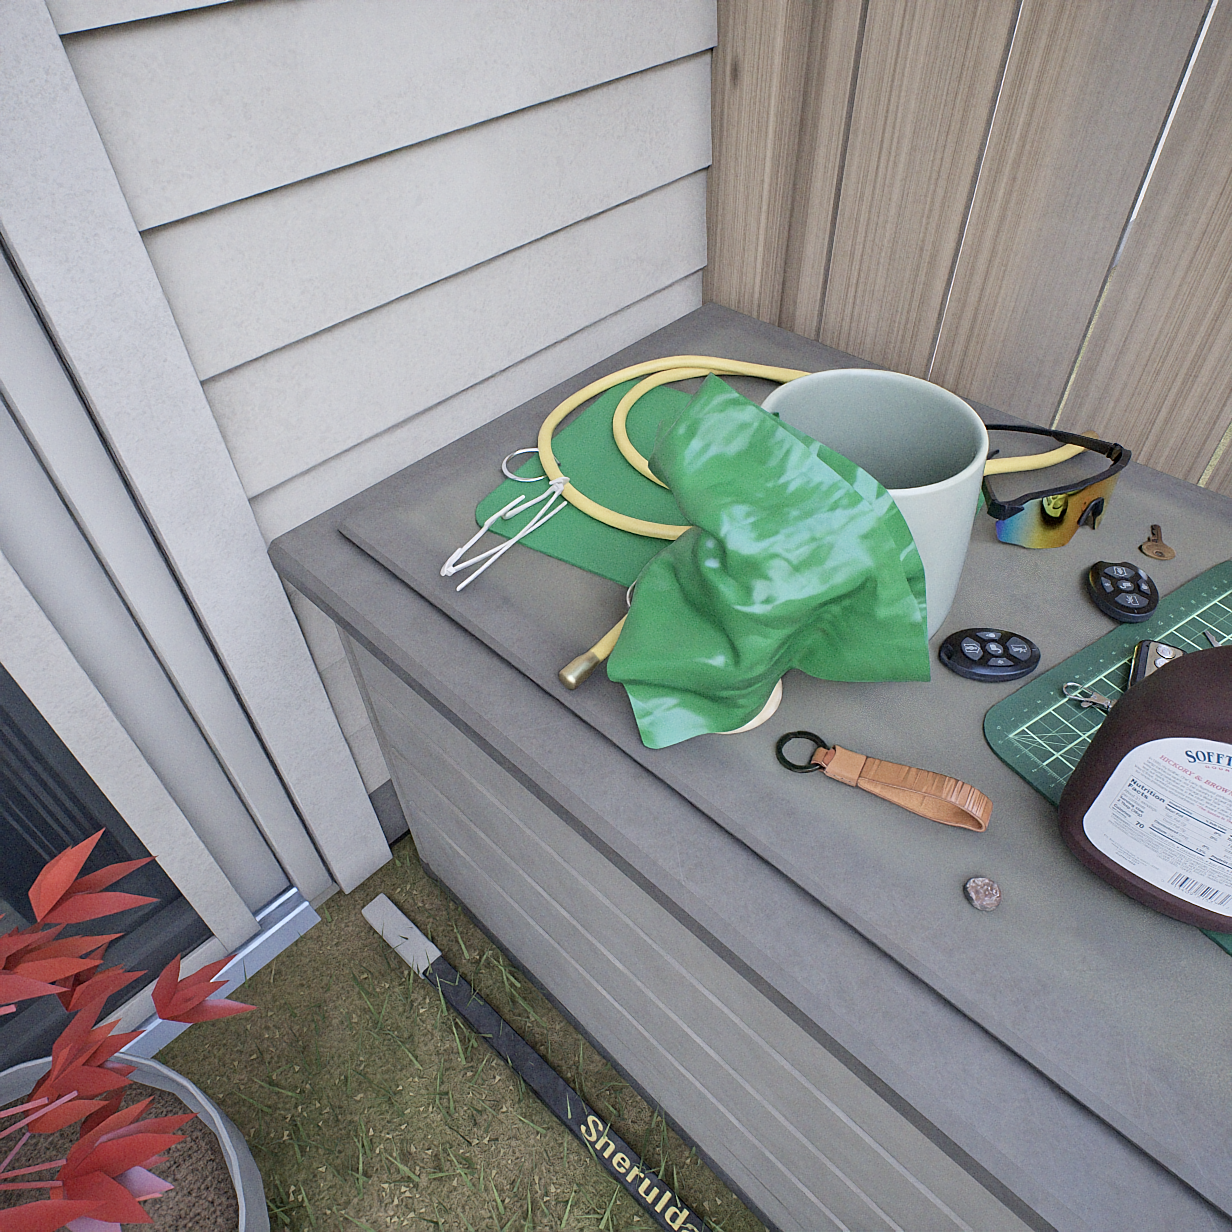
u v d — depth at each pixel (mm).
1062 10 718
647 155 911
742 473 478
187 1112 714
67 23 518
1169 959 450
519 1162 917
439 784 848
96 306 594
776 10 841
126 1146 368
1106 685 575
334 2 627
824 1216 706
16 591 682
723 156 969
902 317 965
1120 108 725
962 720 563
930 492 469
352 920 1114
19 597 686
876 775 518
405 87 689
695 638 511
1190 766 394
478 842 860
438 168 749
